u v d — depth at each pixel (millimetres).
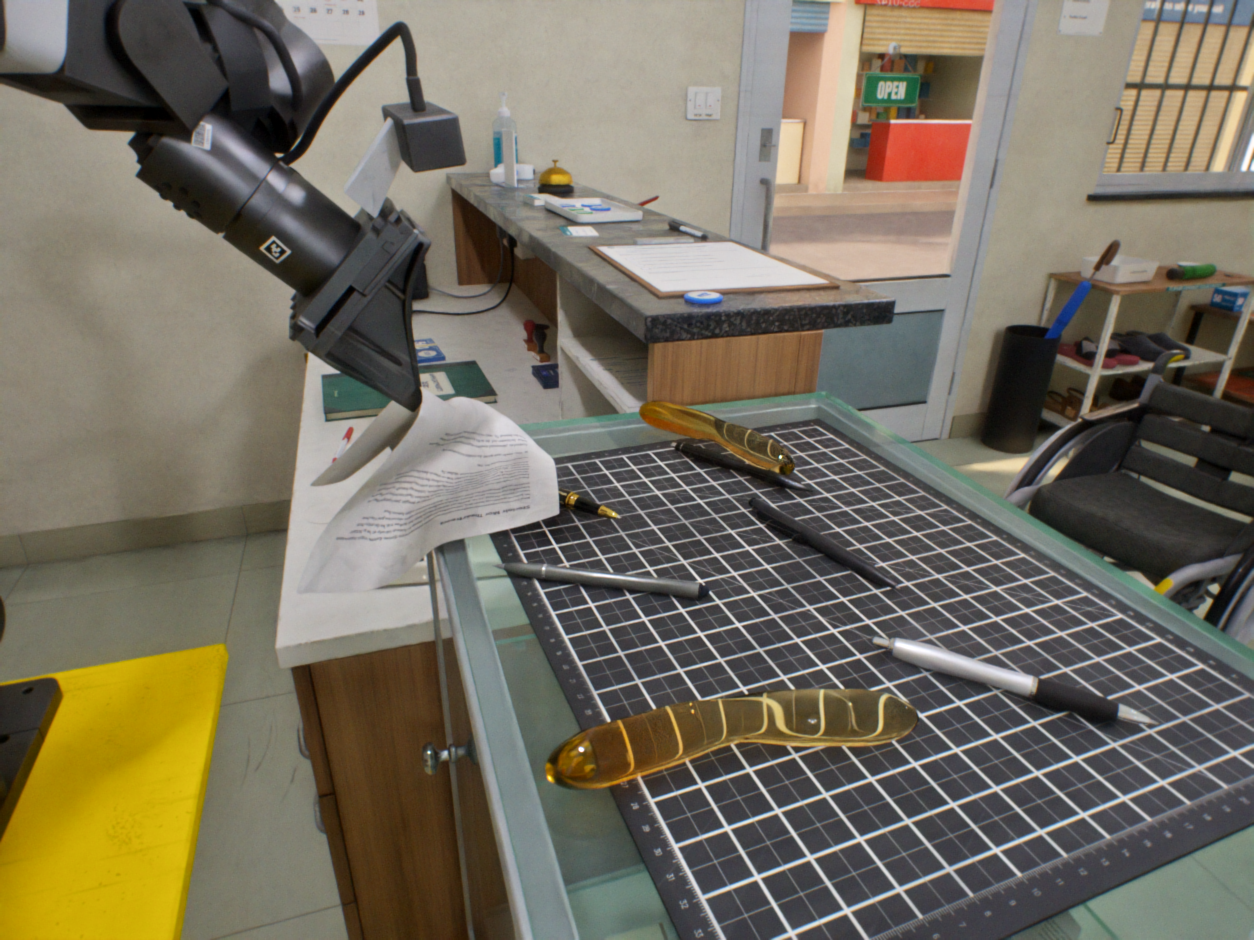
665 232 1287
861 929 300
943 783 364
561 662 439
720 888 314
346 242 458
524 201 1648
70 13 331
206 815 1528
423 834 979
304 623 845
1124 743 389
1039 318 3190
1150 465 1902
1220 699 419
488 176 2161
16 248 2015
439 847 997
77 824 377
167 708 449
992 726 398
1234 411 1762
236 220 439
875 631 469
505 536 565
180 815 383
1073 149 2907
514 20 2159
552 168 1791
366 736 890
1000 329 3150
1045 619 482
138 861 359
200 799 398
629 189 2449
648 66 2318
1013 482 1914
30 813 383
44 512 2297
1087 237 3097
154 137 403
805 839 336
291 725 1749
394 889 1002
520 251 2081
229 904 1361
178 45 369
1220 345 3597
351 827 938
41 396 2171
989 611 489
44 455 2235
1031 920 304
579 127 2327
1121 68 2830
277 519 2518
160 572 2301
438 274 2373
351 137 2151
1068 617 484
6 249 2009
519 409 1434
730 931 298
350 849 952
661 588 496
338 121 2125
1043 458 1866
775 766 372
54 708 442
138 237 2090
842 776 367
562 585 509
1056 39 2701
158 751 420
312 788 1591
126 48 348
